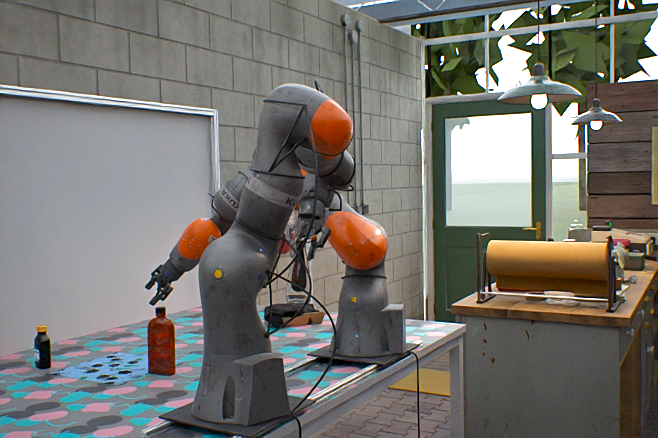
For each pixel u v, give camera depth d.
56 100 2.661
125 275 2.968
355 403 2.050
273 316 2.843
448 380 5.047
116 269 2.925
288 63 4.453
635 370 3.624
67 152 2.707
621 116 5.251
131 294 2.998
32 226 2.576
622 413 3.282
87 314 2.797
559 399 2.894
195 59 3.651
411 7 5.867
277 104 1.643
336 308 5.043
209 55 3.752
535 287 3.151
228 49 3.899
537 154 6.008
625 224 5.281
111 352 2.493
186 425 1.726
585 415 2.847
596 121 4.120
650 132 5.162
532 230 6.066
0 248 2.466
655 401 4.513
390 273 5.883
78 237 2.755
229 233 1.761
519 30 6.019
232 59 3.935
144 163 3.056
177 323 2.984
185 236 2.397
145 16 3.327
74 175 2.736
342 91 5.100
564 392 2.883
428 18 6.286
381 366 2.202
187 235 2.394
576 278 2.983
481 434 3.067
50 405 1.906
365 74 5.435
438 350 2.610
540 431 2.940
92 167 2.812
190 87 3.617
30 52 2.770
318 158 1.752
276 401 1.677
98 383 2.108
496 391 3.023
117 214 2.927
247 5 4.054
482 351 3.043
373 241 2.220
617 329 2.768
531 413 2.954
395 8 5.890
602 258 2.867
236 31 3.964
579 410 2.858
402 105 6.087
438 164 6.448
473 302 3.124
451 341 2.726
